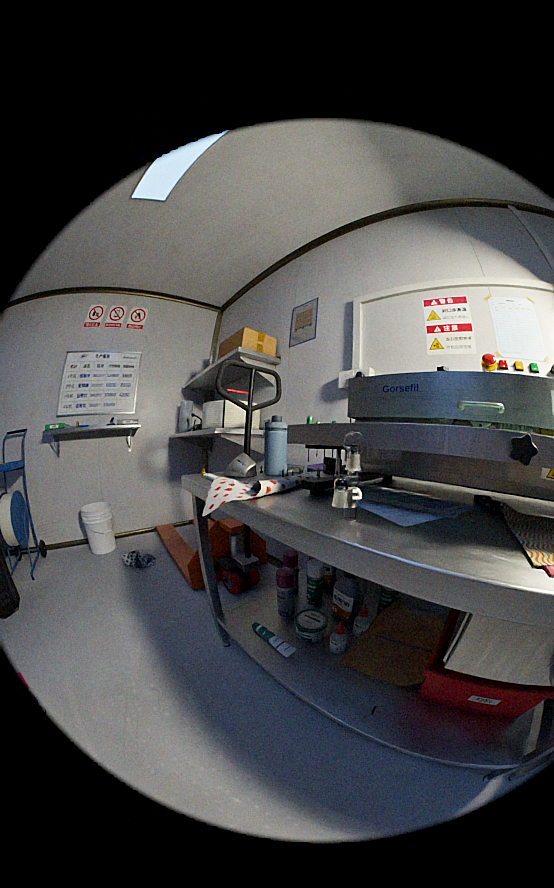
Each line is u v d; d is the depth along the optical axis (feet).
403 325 2.655
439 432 0.913
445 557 0.661
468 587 0.527
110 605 2.321
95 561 3.306
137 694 1.080
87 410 3.614
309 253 3.501
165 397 5.569
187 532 6.099
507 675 0.449
